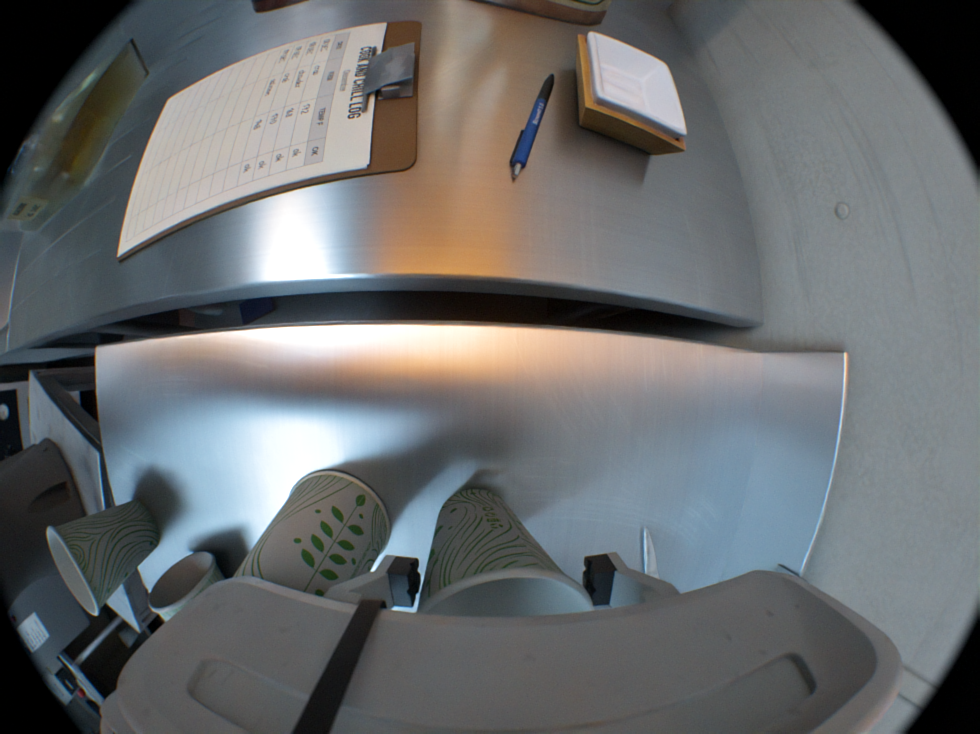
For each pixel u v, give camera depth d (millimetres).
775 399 231
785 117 140
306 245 168
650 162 205
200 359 159
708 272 223
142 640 634
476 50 168
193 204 138
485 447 201
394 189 175
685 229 216
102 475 171
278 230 163
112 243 119
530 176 190
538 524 214
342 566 121
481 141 181
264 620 55
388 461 191
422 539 200
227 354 164
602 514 223
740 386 241
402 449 192
